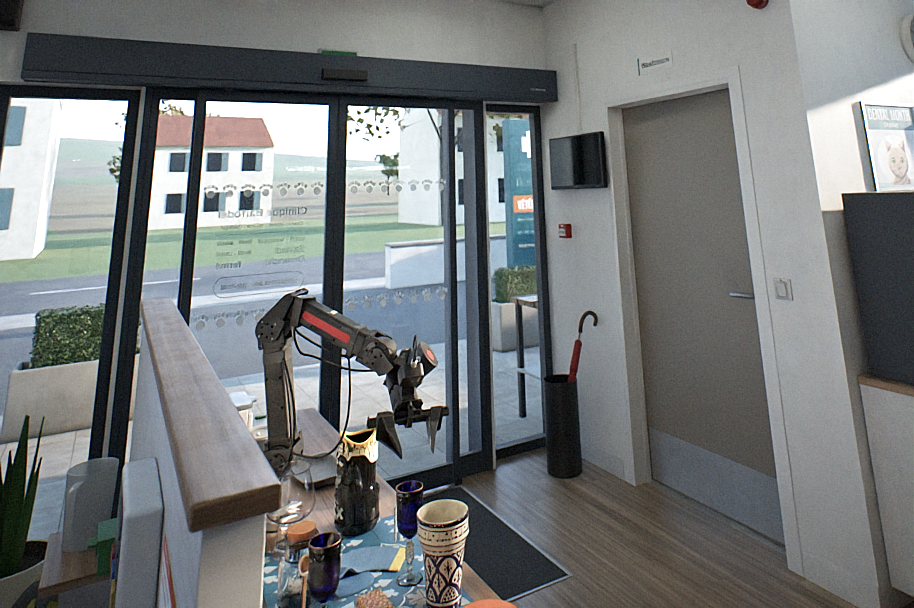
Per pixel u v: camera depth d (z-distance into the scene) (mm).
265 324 1435
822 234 2689
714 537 2935
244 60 3438
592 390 3845
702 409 3271
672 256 3544
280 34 3714
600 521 3114
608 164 3909
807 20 2968
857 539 2452
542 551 2870
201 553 612
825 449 2592
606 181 3847
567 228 4153
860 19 3193
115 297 3124
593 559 2798
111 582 929
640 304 3721
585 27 4248
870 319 2576
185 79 3273
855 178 2873
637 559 2785
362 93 3753
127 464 1058
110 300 3112
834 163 2822
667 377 3492
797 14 2940
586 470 3684
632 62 3815
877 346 2542
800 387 2709
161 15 3422
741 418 3069
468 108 4219
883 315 2534
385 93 3797
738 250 3174
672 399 3447
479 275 3986
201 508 612
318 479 1514
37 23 3136
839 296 2635
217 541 620
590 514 3185
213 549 617
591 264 3964
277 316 1437
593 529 3044
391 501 1439
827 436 2590
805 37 2930
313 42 3800
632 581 2631
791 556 2668
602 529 3041
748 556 2775
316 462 1654
